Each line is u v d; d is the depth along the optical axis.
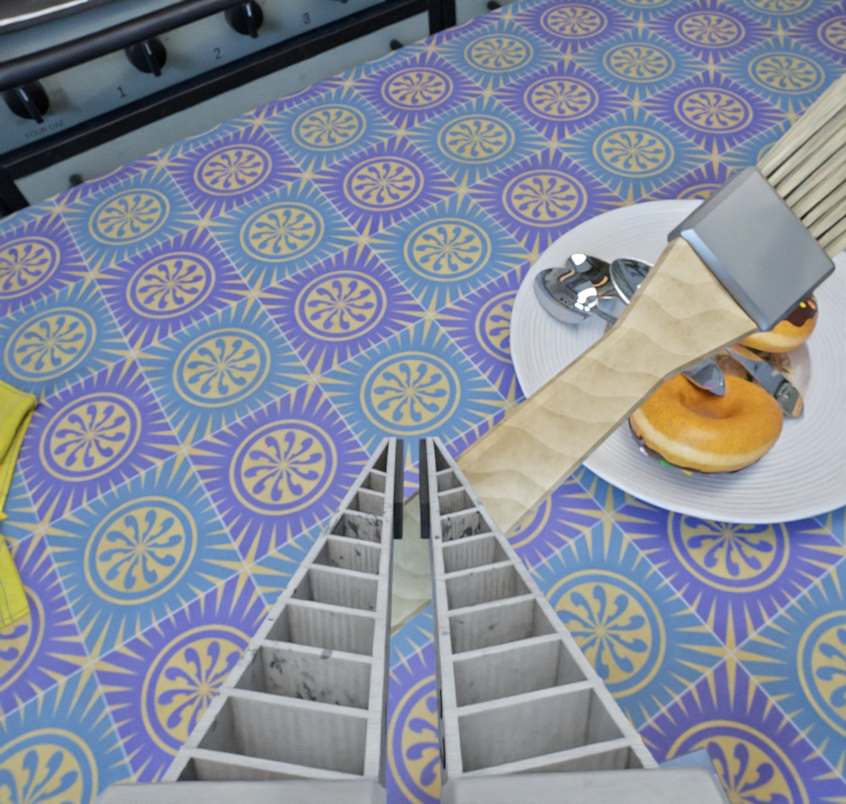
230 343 0.600
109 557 0.496
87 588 0.484
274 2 0.861
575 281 0.522
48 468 0.539
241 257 0.657
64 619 0.472
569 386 0.168
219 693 0.087
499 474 0.168
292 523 0.504
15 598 0.480
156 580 0.485
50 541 0.505
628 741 0.080
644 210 0.600
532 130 0.740
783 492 0.454
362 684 0.094
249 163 0.733
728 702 0.424
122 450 0.545
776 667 0.433
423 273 0.634
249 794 0.069
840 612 0.450
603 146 0.720
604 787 0.070
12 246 0.682
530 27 0.852
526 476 0.168
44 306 0.635
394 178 0.708
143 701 0.441
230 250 0.662
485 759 0.088
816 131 0.171
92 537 0.505
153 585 0.483
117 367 0.591
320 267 0.645
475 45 0.836
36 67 0.695
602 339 0.173
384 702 0.094
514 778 0.071
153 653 0.457
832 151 0.171
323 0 0.896
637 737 0.081
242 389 0.572
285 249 0.660
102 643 0.462
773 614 0.452
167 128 0.884
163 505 0.517
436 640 0.108
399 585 0.167
